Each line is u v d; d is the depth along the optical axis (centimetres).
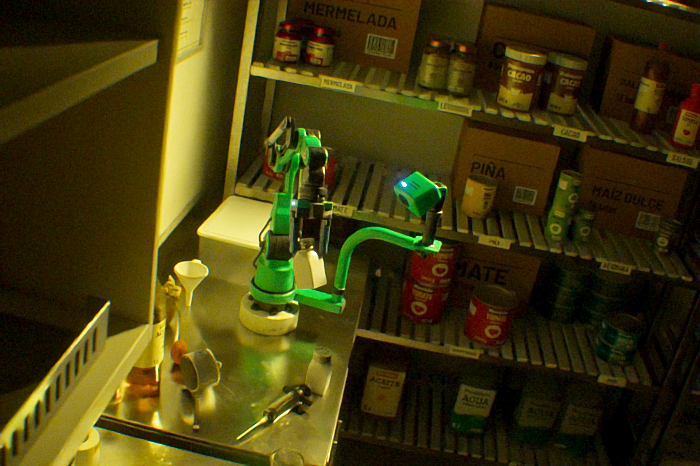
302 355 177.9
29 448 69.1
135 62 74.4
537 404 265.8
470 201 245.9
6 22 76.9
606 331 254.8
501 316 249.4
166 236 199.1
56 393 77.9
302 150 156.6
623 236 258.2
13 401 75.0
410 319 259.9
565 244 240.3
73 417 75.6
